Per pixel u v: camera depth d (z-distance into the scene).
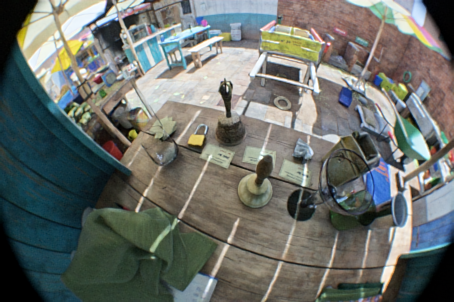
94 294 0.078
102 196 0.309
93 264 0.104
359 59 2.497
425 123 0.750
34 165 0.100
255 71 1.247
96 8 0.832
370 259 0.154
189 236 0.248
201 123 0.430
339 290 0.131
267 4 2.548
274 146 0.364
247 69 2.401
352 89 1.971
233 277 0.205
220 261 0.226
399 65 1.530
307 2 2.014
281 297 0.166
